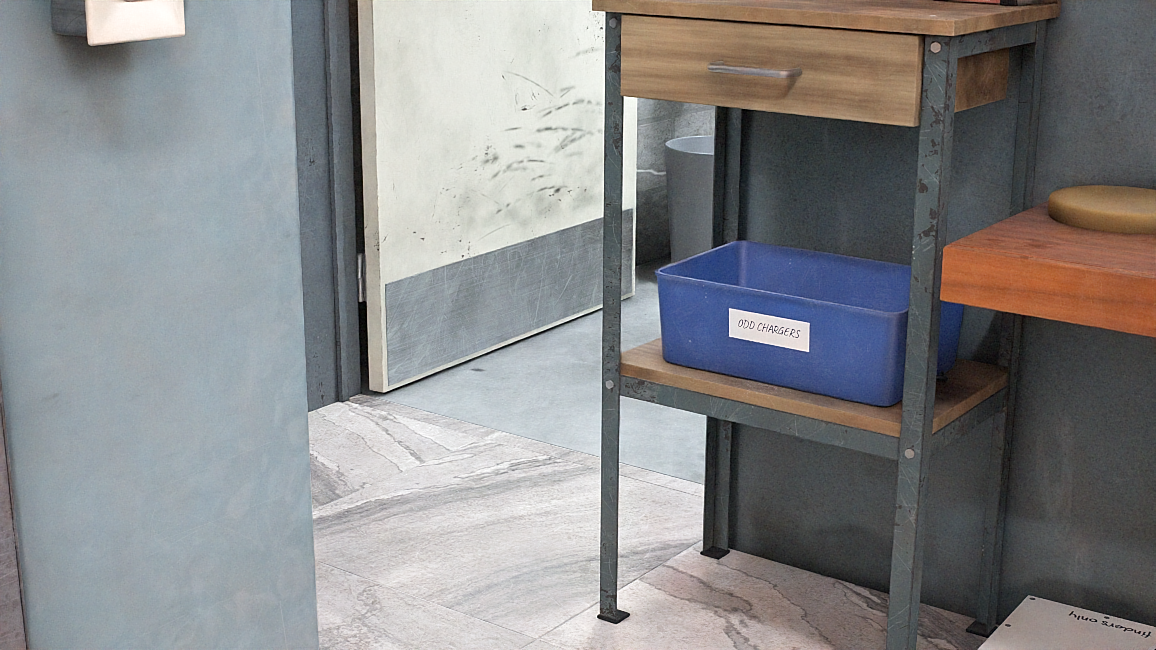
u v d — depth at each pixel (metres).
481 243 3.507
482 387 3.376
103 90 0.969
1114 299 1.697
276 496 1.151
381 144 3.179
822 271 2.292
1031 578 2.266
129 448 1.033
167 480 1.064
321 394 3.236
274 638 1.174
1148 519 2.142
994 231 1.880
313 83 3.071
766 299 2.078
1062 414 2.184
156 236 1.022
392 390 3.353
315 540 2.601
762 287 2.354
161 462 1.057
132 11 0.923
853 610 2.362
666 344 2.196
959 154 2.192
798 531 2.490
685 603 2.384
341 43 3.114
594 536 2.624
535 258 3.686
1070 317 1.731
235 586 1.132
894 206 2.269
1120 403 2.130
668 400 2.176
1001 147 2.153
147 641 1.073
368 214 3.220
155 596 1.072
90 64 0.958
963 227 2.212
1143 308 1.680
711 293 2.127
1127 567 2.175
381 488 2.822
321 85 3.090
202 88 1.032
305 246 3.129
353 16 3.366
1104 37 2.035
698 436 3.090
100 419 1.010
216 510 1.105
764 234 2.409
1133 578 2.173
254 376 1.113
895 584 2.019
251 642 1.155
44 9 0.925
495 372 3.477
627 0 2.051
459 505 2.749
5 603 0.949
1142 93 2.022
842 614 2.349
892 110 1.867
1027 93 2.093
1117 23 2.021
